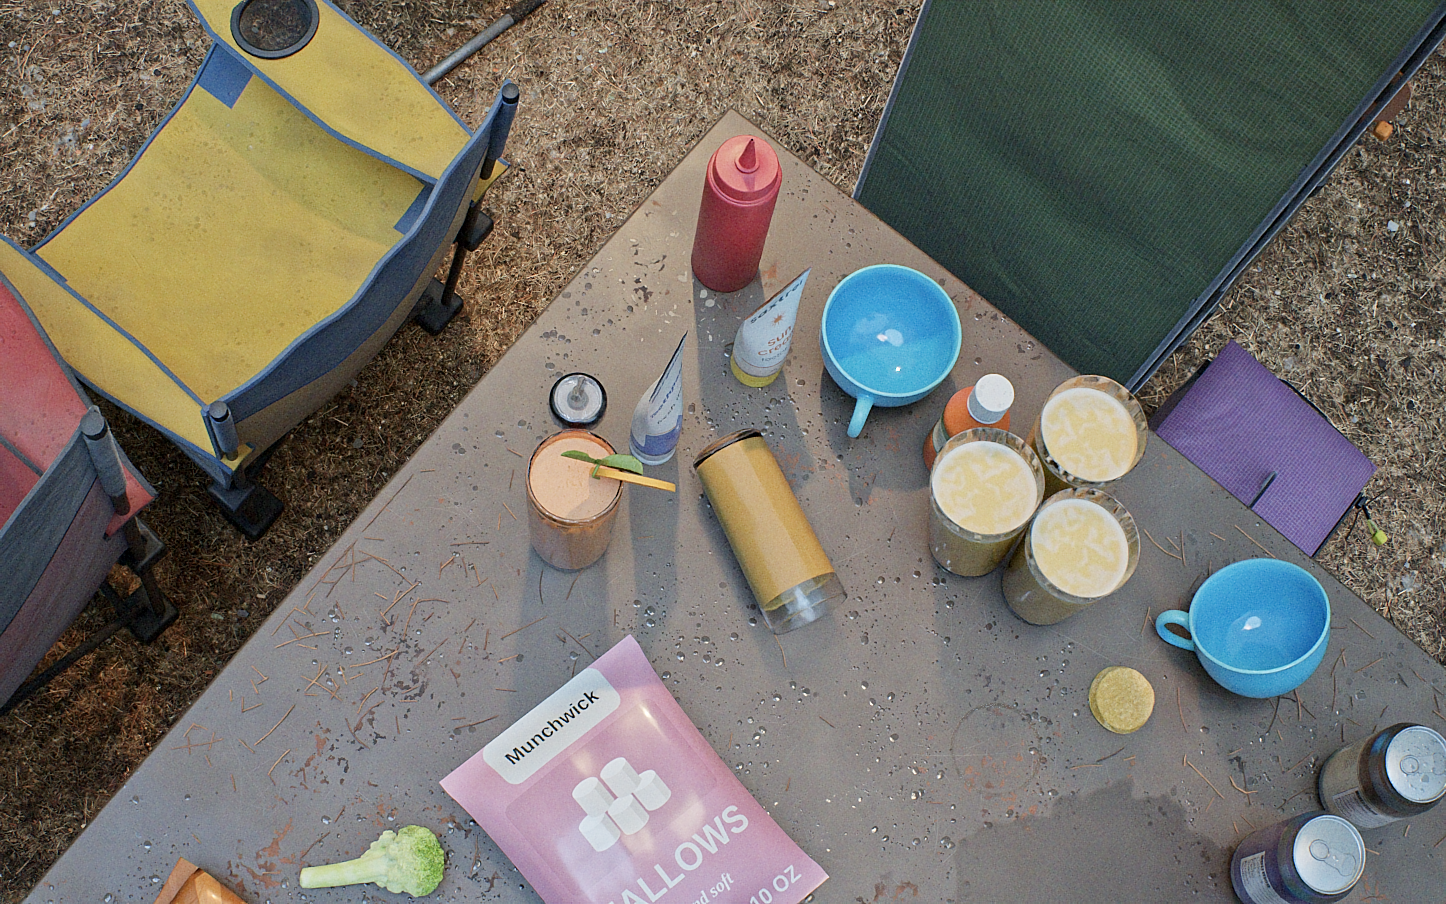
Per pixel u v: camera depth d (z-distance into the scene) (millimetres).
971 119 1510
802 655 1409
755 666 1404
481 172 2070
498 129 1947
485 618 1398
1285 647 1416
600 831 1291
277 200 2274
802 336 1481
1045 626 1430
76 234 2226
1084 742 1406
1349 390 2584
